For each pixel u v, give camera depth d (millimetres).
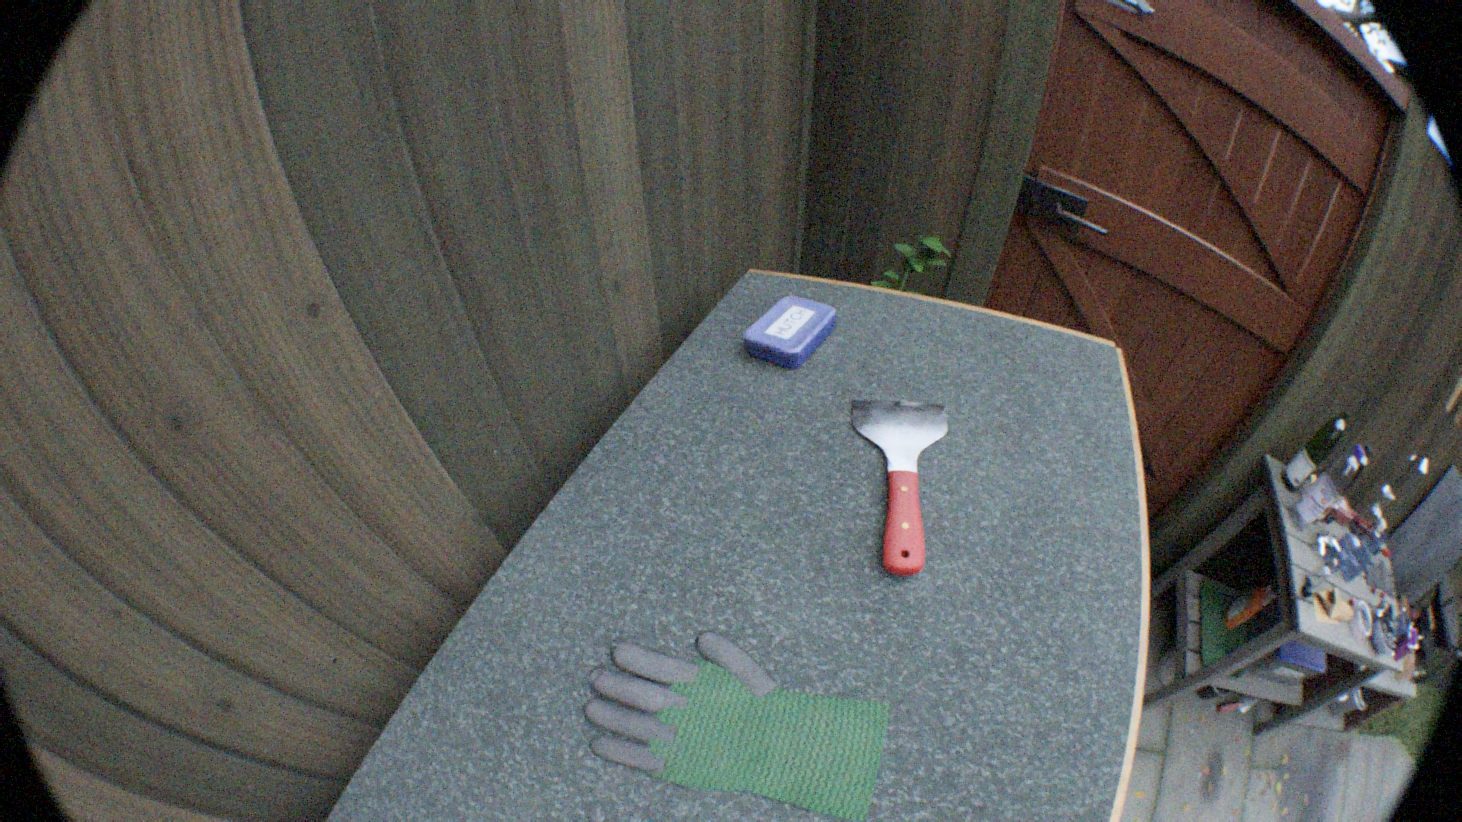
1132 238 768
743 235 924
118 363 124
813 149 998
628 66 444
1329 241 415
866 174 979
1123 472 397
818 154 1000
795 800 265
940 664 318
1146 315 872
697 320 875
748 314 670
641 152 551
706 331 655
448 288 371
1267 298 611
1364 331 403
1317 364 545
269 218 201
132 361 134
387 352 344
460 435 453
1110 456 413
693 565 413
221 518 224
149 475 155
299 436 284
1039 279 985
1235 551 1016
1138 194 711
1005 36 600
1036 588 342
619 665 351
